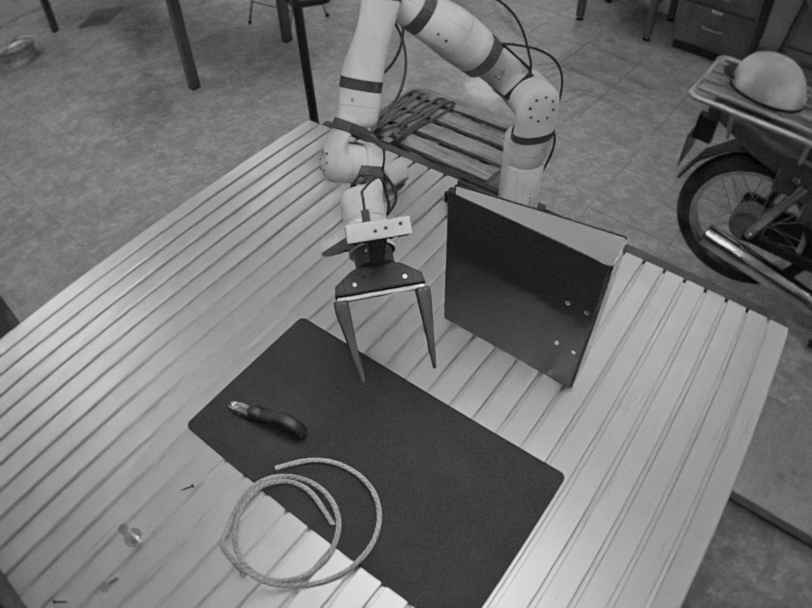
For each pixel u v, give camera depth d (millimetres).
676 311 1175
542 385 1066
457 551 866
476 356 1114
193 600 820
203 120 3198
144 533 890
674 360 1093
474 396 1055
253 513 915
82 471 969
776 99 1633
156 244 1351
